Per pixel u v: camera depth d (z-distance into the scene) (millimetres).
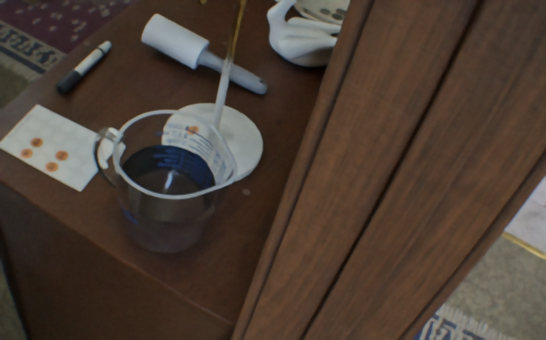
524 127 322
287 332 568
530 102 311
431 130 340
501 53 290
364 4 328
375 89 354
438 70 327
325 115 391
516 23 276
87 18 2298
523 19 272
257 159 899
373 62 343
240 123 934
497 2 274
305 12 1176
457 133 333
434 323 1729
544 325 1803
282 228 482
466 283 1855
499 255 1958
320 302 513
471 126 326
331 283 489
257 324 583
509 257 1961
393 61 336
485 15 281
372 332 508
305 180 430
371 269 439
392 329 493
